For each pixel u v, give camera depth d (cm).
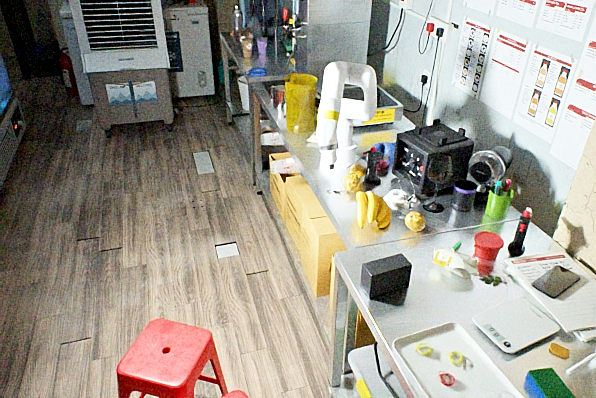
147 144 406.8
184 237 301.4
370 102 195.4
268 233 306.1
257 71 322.8
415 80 273.0
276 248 293.6
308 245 236.3
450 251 155.9
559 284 149.4
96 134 420.4
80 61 441.4
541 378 121.2
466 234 175.1
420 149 187.6
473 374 124.9
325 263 225.9
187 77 475.6
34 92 497.8
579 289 149.1
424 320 140.2
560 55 175.8
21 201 332.2
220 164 380.5
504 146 210.1
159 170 370.7
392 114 249.3
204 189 348.9
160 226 310.6
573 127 174.4
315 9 262.3
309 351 229.9
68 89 486.9
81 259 282.9
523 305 143.7
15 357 226.0
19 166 371.8
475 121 226.6
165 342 176.6
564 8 171.8
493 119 214.5
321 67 279.7
